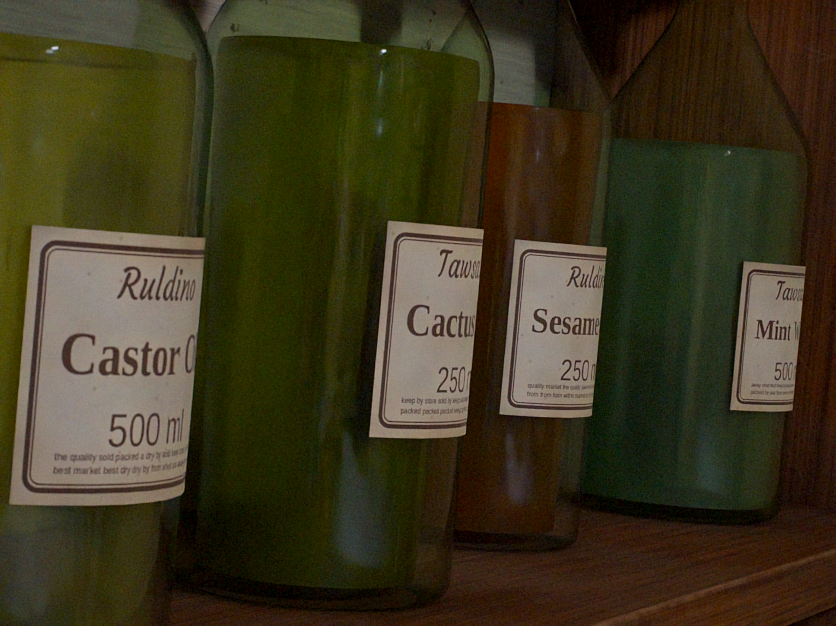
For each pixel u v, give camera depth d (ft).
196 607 1.710
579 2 2.970
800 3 2.841
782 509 2.753
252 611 1.715
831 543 2.458
